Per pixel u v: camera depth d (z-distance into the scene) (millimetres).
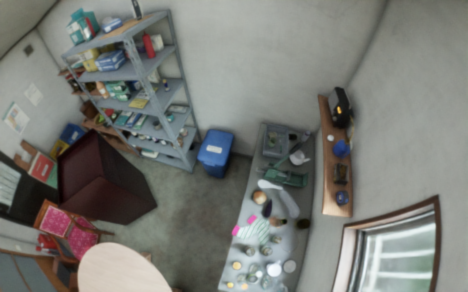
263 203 1141
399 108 392
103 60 791
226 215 1848
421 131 273
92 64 852
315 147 1358
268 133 1439
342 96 784
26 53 669
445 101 151
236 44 904
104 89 1152
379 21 408
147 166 2174
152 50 859
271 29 749
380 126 522
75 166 1018
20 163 892
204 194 1979
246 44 886
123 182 1285
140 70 743
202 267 1541
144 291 919
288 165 1285
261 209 1119
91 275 908
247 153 2131
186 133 1825
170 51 946
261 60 963
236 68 1077
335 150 749
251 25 760
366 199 537
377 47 491
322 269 657
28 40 599
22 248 721
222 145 1680
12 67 535
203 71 1172
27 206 1119
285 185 1202
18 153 953
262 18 702
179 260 1574
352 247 563
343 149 698
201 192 1992
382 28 405
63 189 909
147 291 922
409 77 310
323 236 804
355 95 765
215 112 1585
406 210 287
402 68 342
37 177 1146
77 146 1113
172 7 721
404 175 340
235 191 1993
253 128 1641
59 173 957
